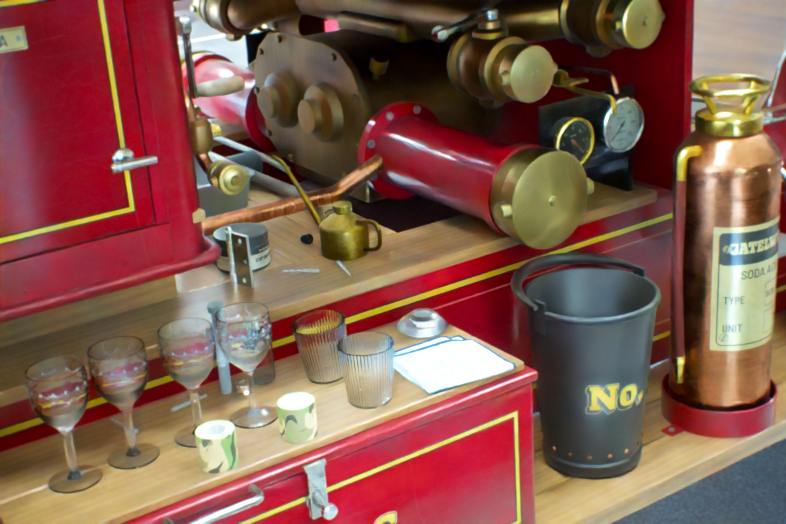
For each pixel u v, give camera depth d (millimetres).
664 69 2190
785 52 2463
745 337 2072
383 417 1657
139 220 1671
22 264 1593
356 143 2335
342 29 2561
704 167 1981
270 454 1574
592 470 2018
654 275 2343
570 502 1970
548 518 1930
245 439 1616
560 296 2097
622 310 2085
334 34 2511
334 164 2430
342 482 1631
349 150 2365
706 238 2020
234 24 2801
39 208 1585
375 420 1650
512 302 2147
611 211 2209
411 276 1983
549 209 1983
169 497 1494
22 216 1575
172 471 1549
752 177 1968
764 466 2989
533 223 1973
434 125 2215
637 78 2254
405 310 2012
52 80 1549
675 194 2001
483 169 2027
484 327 2124
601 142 2171
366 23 2492
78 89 1572
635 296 2057
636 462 2053
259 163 2493
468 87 2056
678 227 2015
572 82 2078
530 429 1814
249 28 2814
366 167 2254
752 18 2609
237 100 2735
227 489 1527
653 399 2282
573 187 2002
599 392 1951
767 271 2047
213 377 1833
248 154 2491
